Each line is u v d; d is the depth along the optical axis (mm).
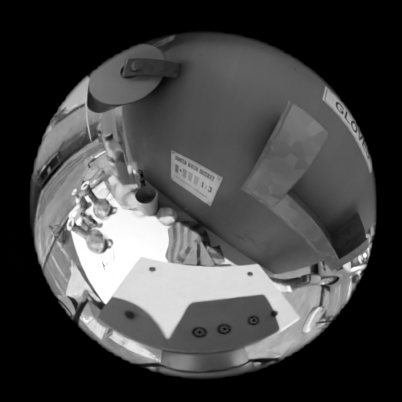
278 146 57
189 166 239
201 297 59
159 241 317
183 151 222
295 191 129
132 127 266
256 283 72
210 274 87
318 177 88
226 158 177
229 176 197
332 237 89
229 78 71
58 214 638
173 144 224
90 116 1522
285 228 180
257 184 88
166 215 339
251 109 97
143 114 201
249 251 311
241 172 177
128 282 55
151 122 210
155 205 338
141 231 320
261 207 193
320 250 66
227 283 75
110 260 224
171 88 118
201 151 197
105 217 303
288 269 240
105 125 374
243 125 121
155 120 199
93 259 197
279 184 74
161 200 411
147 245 299
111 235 275
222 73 67
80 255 173
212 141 169
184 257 217
